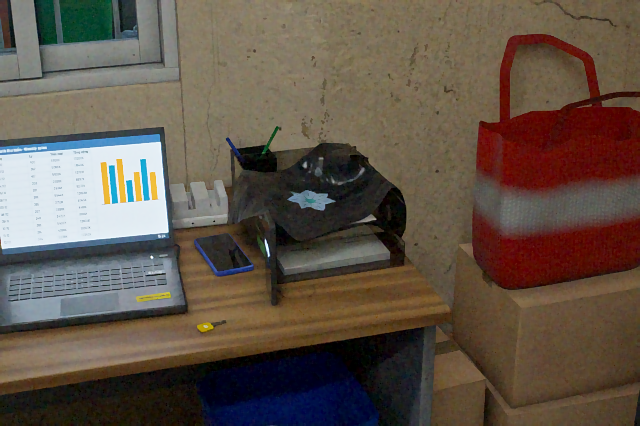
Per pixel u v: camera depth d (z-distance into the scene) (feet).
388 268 6.257
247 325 5.648
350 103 7.453
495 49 7.620
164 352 5.398
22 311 5.674
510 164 6.853
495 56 7.644
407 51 7.417
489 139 7.069
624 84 8.061
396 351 6.542
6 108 6.734
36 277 6.029
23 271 6.107
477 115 7.806
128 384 7.666
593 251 7.302
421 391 6.185
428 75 7.546
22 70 6.715
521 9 7.548
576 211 7.104
